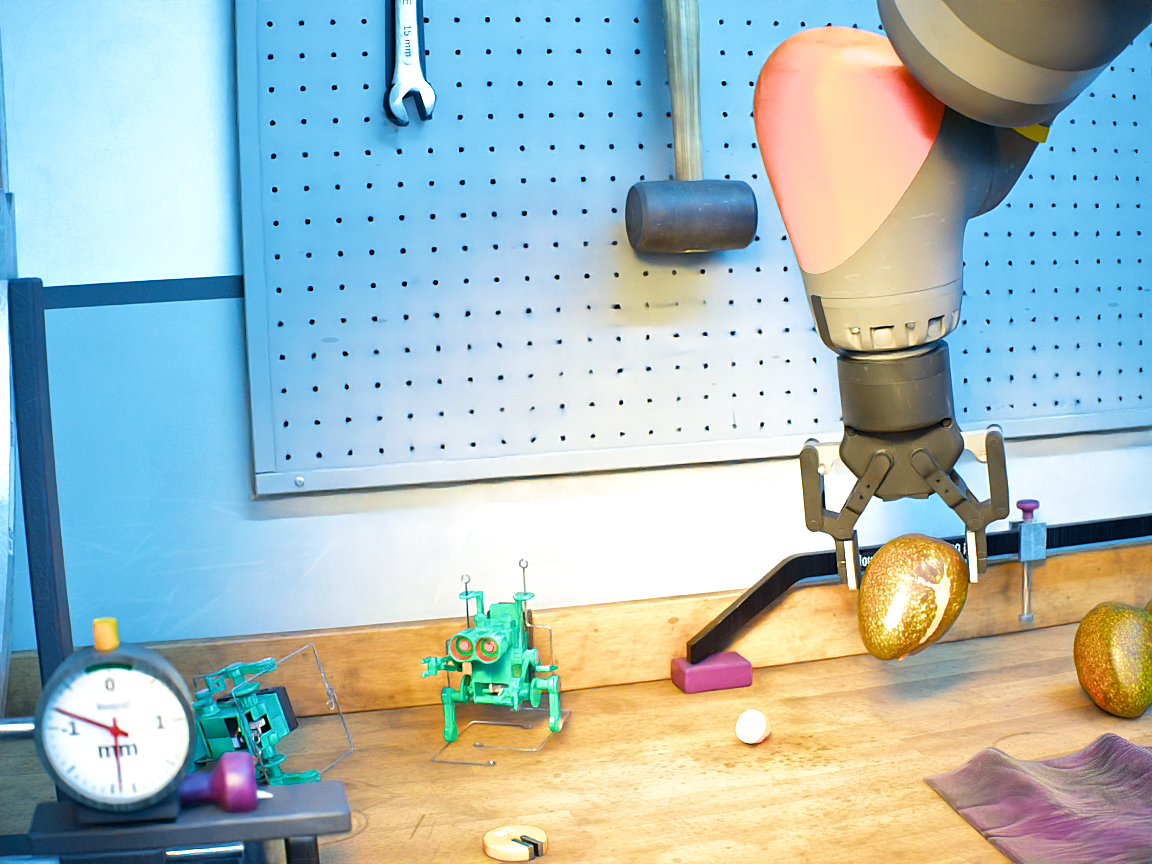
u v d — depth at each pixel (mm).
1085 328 1294
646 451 1190
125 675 494
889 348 883
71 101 1061
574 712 1135
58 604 701
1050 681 1145
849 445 940
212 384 1113
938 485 924
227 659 1115
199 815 516
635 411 1188
